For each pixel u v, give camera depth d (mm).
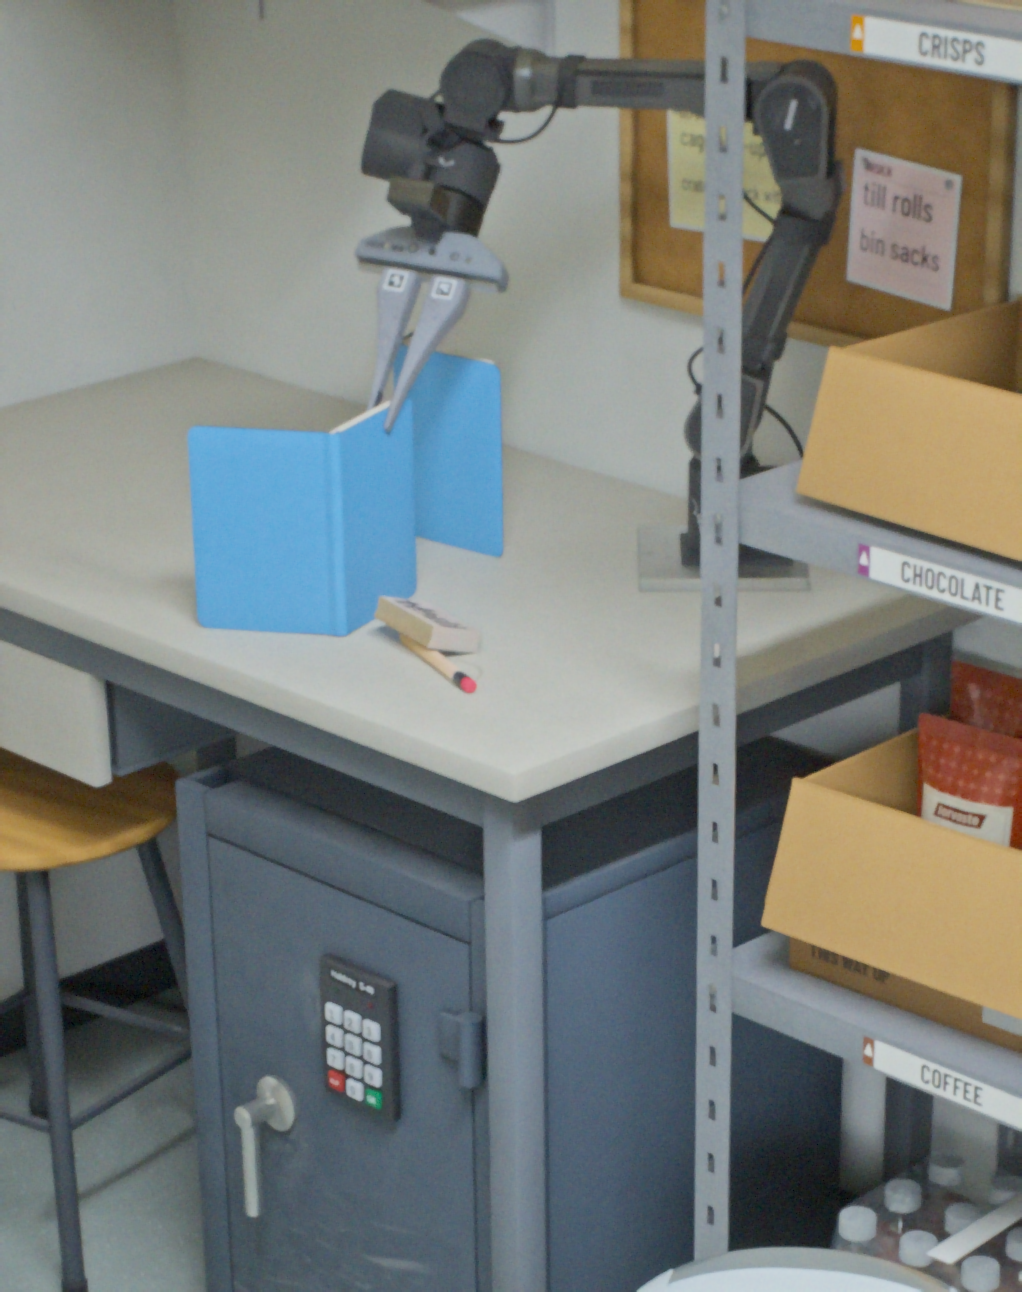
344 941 3042
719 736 2761
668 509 3319
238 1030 3198
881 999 2793
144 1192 3652
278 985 3131
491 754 2768
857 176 3075
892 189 3052
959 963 2682
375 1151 3107
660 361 3337
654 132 3233
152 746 3235
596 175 3320
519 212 3409
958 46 2387
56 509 3334
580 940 2959
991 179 2968
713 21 2532
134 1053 3941
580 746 2781
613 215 3320
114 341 3752
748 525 2670
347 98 3531
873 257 3092
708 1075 2897
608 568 3168
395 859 2981
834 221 3020
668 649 2978
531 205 3394
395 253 3033
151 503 3348
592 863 2971
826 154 2969
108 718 3201
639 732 2823
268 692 2920
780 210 3012
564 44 3295
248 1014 3178
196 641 3005
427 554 3207
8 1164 3709
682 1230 3186
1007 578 2505
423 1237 3096
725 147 2589
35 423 3588
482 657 2964
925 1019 2766
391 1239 3132
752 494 2680
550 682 2910
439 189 2965
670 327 3314
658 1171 3133
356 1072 3061
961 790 2746
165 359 3810
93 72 3626
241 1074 3216
